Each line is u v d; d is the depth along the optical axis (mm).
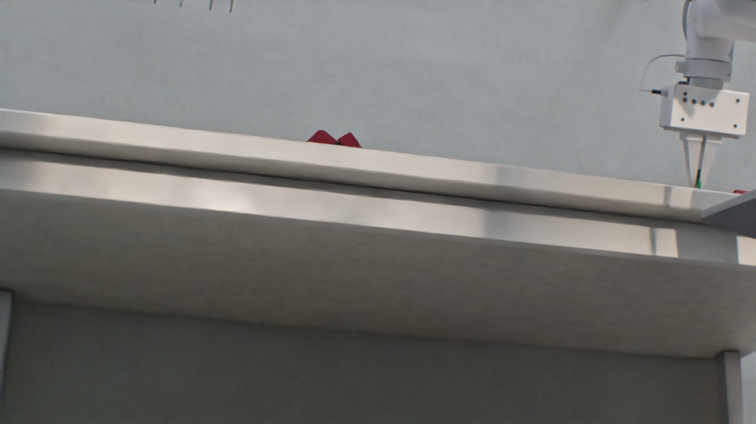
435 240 1571
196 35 2155
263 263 1673
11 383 1841
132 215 1511
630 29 2389
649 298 1789
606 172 2243
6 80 2037
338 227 1390
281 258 1651
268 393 1933
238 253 1636
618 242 1453
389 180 1387
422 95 2215
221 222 1527
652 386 2094
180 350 1927
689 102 1721
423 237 1416
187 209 1348
